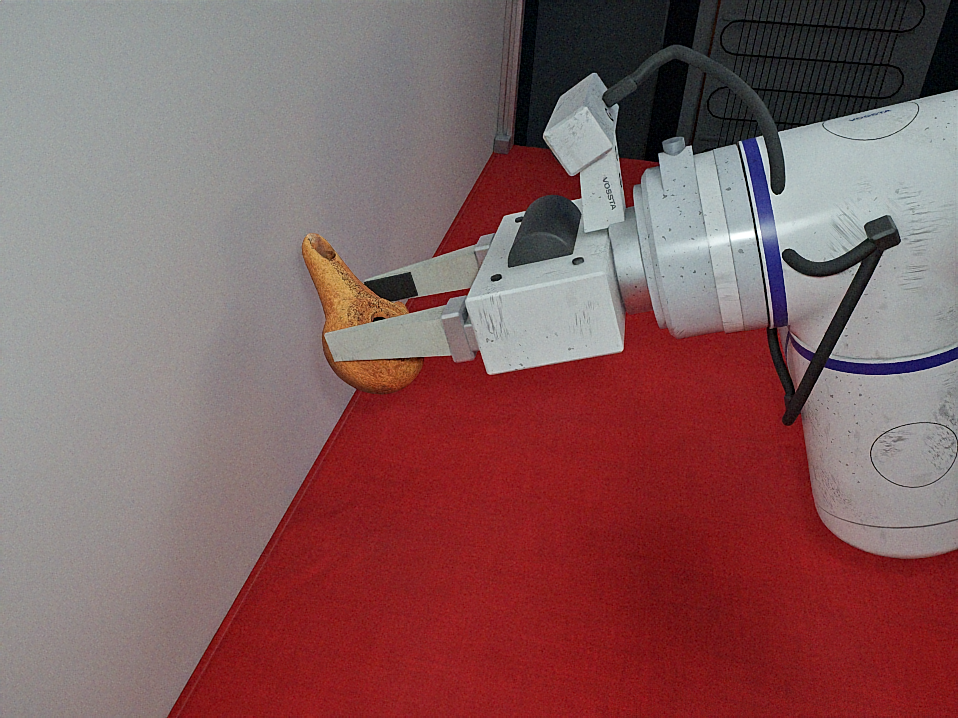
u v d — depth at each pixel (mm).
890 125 420
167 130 490
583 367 1024
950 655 697
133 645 544
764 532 804
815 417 498
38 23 375
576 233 485
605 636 691
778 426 946
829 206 415
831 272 411
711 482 860
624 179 1559
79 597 475
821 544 795
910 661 689
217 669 645
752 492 851
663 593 733
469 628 690
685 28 2125
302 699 627
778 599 735
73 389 440
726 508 828
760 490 854
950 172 401
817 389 483
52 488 436
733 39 2002
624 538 786
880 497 491
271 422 719
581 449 892
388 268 1014
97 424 466
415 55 988
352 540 764
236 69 561
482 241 552
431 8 1026
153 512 543
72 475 451
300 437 797
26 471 413
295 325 739
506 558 756
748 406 976
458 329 458
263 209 637
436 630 686
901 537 500
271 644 666
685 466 878
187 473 581
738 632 703
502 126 1639
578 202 539
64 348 428
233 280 605
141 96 460
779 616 720
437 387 971
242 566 705
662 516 814
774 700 651
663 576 749
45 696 458
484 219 1373
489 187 1489
